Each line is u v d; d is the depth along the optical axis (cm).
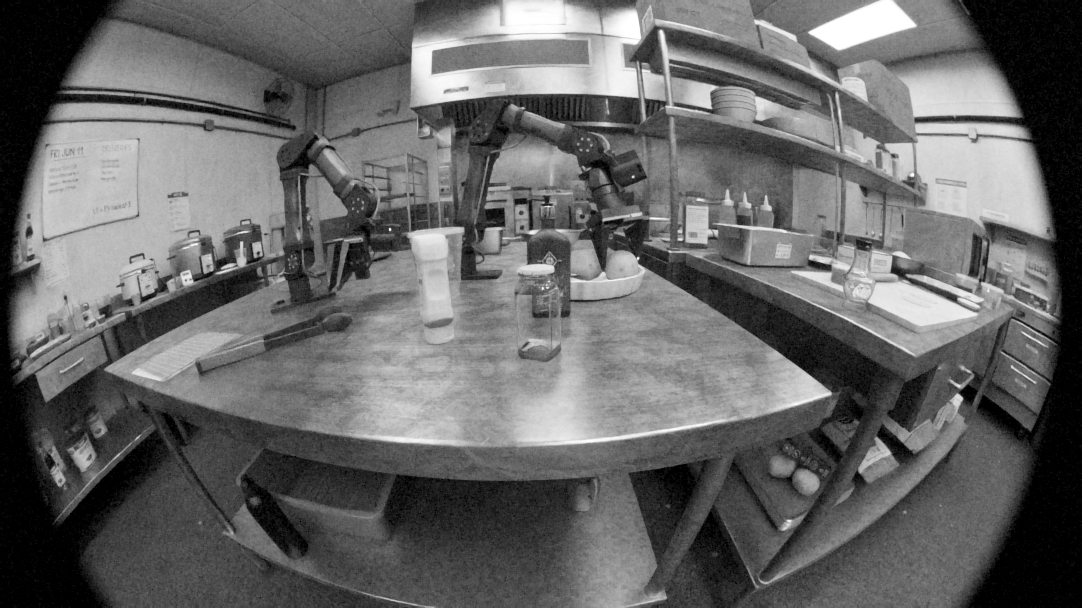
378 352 40.0
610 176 61.9
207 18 74.5
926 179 124.5
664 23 68.8
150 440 90.2
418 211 362.6
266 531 47.1
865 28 90.3
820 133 211.3
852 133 205.1
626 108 322.6
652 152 341.1
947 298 38.0
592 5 185.5
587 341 41.6
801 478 59.9
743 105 82.0
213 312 65.9
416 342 43.1
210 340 42.7
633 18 188.7
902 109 64.2
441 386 31.9
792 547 37.3
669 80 77.5
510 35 197.0
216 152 166.7
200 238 136.8
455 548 66.4
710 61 79.4
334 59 240.2
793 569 42.2
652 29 72.5
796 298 44.6
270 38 150.3
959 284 40.9
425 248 36.8
